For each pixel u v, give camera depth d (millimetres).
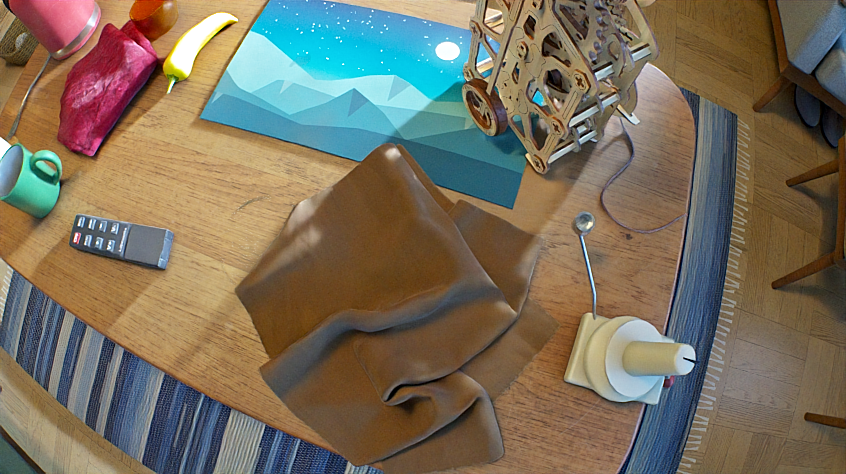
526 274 483
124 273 506
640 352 398
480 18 439
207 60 579
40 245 519
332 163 533
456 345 475
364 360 451
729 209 1031
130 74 541
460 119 540
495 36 436
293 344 440
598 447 448
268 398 469
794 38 794
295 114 548
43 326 989
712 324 963
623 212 511
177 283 502
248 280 484
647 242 502
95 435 921
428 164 527
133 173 539
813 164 1065
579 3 310
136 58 544
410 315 455
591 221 437
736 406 912
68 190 538
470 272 459
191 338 485
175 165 539
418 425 437
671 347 364
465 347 472
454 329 480
